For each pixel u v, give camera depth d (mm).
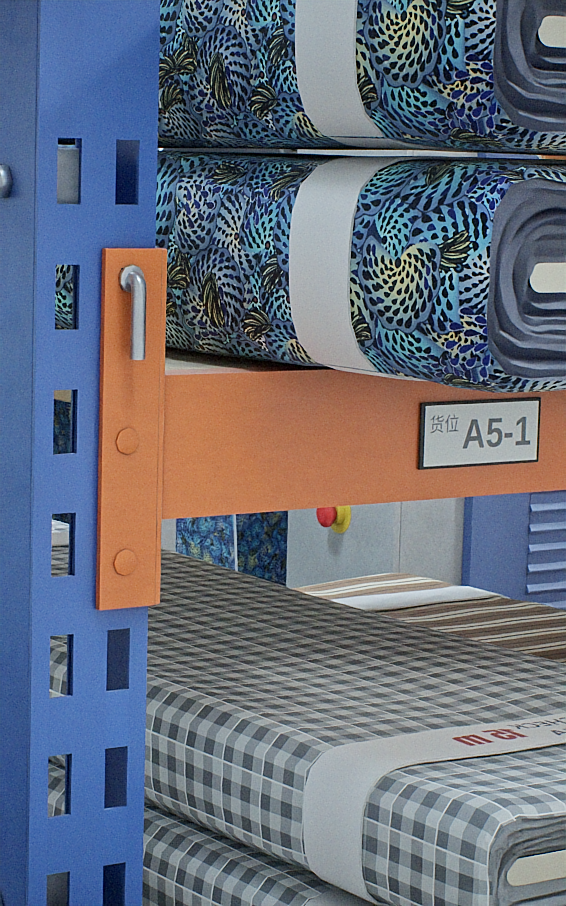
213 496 1004
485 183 893
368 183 946
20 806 977
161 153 1097
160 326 975
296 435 1024
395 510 3395
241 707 1083
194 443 995
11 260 961
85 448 966
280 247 985
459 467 1077
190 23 1029
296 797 1020
